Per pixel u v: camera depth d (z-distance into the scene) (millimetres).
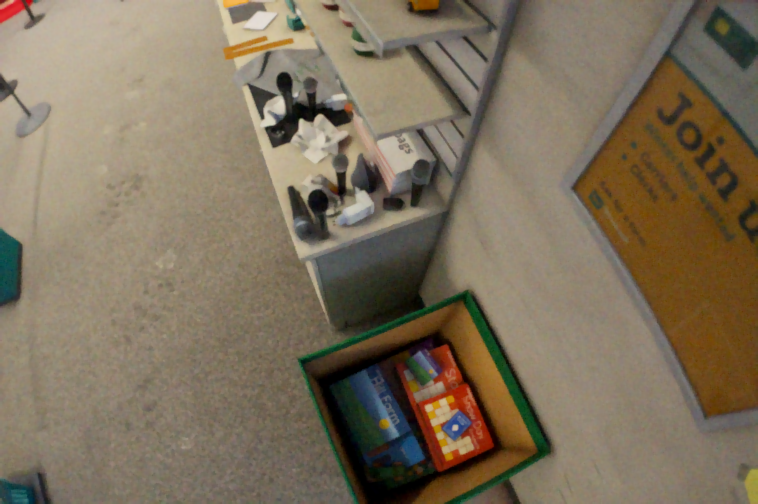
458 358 1501
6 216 2032
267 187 2183
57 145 2321
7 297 1720
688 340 469
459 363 1510
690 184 403
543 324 872
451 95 859
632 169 491
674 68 364
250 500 1452
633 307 572
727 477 409
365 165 1115
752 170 312
